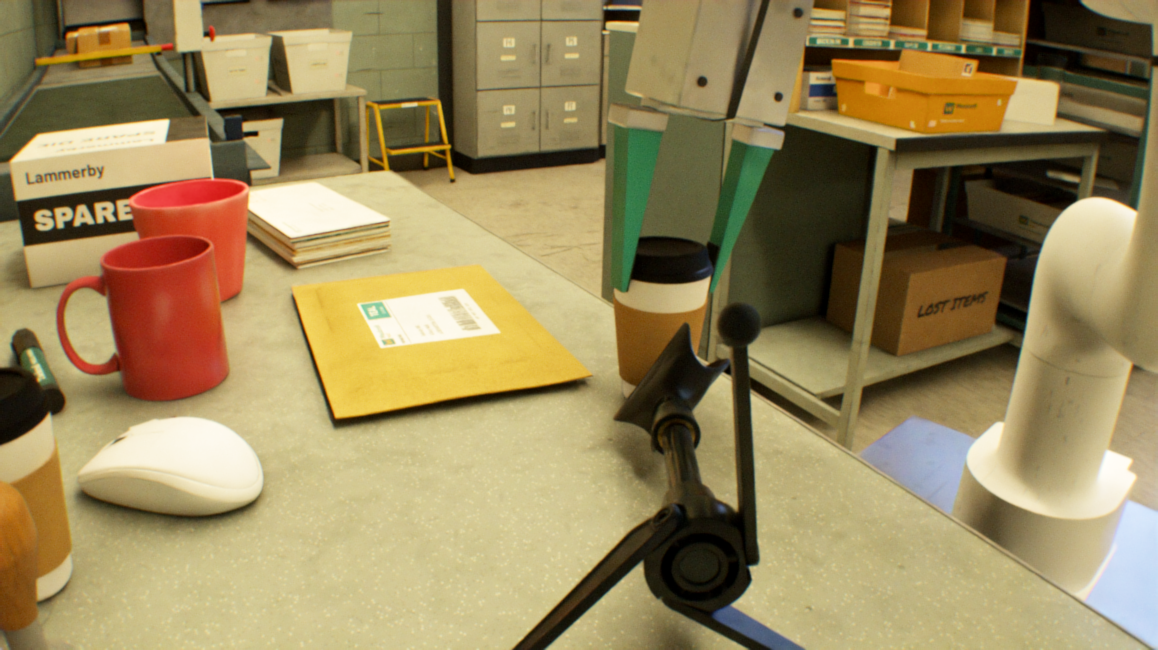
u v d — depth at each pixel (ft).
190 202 2.569
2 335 2.222
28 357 1.937
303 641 1.201
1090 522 1.769
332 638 1.211
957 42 7.050
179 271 1.802
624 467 1.673
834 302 8.178
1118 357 1.693
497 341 2.086
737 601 1.304
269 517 1.488
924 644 1.198
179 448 1.462
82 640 1.161
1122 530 2.114
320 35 13.234
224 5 13.796
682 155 7.726
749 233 7.684
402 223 3.274
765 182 7.567
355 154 15.928
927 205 10.480
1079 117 7.454
